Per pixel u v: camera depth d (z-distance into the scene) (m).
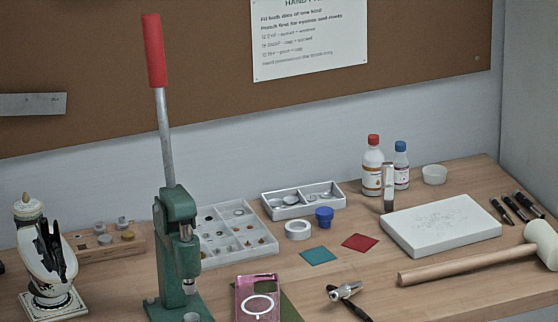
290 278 2.468
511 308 2.395
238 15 2.535
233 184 2.699
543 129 2.667
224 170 2.679
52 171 2.558
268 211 2.656
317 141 2.721
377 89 2.699
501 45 2.771
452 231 2.546
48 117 2.494
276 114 2.666
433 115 2.786
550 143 2.650
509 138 2.812
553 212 2.687
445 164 2.815
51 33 2.429
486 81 2.795
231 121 2.640
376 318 2.352
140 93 2.535
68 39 2.444
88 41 2.459
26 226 2.424
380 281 2.451
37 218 2.427
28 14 2.399
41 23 2.414
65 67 2.465
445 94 2.775
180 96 2.565
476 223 2.568
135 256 2.546
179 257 2.206
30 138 2.499
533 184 2.748
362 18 2.621
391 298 2.403
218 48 2.550
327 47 2.622
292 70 2.618
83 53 2.465
